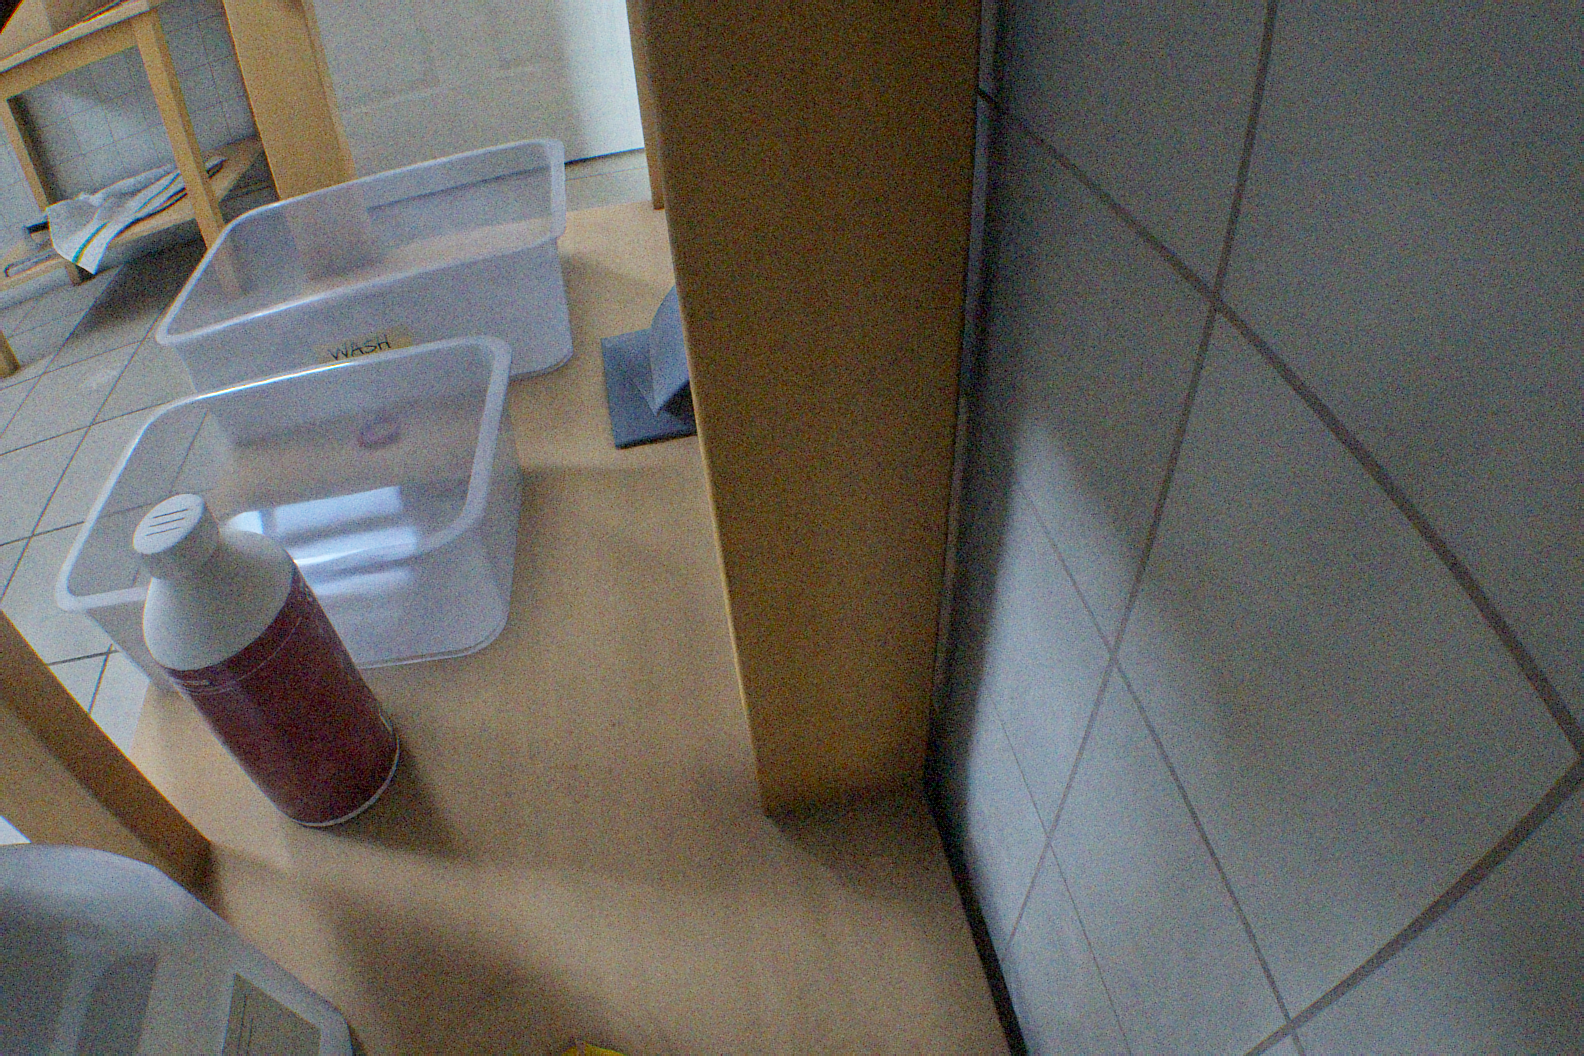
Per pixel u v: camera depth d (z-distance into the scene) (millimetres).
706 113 218
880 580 360
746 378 280
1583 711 88
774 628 367
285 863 451
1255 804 176
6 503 1192
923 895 439
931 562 358
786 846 461
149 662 942
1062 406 243
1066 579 263
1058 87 202
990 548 330
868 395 295
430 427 729
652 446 695
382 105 1686
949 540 384
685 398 729
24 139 1529
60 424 1350
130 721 879
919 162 240
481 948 421
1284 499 152
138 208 1529
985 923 432
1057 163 213
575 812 477
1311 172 124
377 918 430
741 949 422
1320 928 154
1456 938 114
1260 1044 178
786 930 428
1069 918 305
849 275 262
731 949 422
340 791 454
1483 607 106
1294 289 136
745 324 267
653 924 432
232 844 457
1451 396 106
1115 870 258
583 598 587
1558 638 92
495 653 557
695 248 246
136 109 1633
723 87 214
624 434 701
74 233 1476
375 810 477
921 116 230
